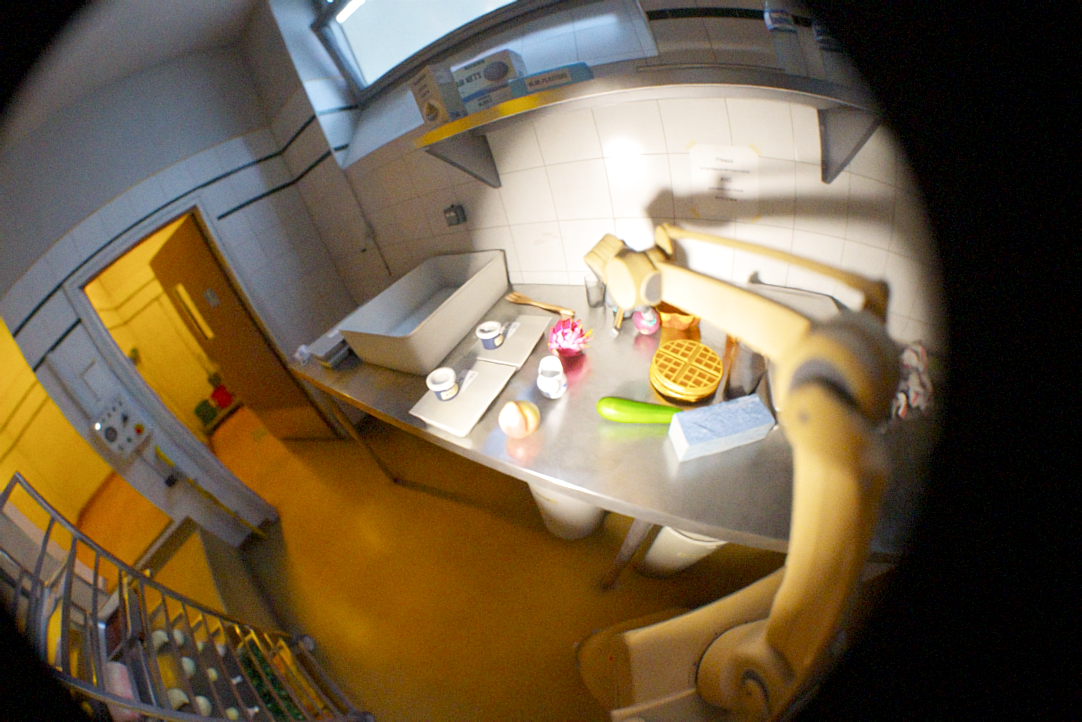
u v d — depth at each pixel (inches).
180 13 17.10
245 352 77.12
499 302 44.74
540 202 36.96
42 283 23.25
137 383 44.51
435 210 48.44
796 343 4.75
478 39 31.38
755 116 12.97
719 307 9.90
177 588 38.54
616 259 15.12
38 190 16.45
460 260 50.60
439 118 25.71
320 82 44.24
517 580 45.47
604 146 26.81
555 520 42.72
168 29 19.07
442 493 67.29
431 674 33.98
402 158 44.43
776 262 20.32
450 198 45.06
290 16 32.49
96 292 72.60
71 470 60.61
